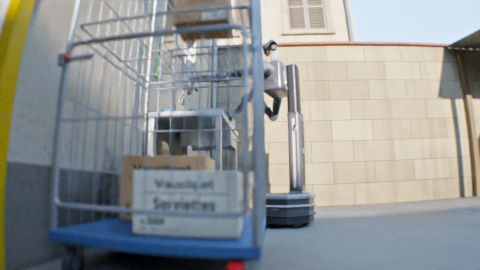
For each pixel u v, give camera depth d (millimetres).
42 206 1060
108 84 1626
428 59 4274
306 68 4503
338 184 4129
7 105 898
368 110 4263
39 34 1056
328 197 4114
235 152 3004
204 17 1108
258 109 897
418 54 4311
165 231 956
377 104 4261
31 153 1020
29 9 980
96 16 1477
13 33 910
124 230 1023
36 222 1016
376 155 4129
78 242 887
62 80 1007
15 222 908
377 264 1084
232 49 4714
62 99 967
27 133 1003
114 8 1667
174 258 1288
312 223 2404
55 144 963
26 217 966
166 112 2164
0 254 812
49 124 1132
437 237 1437
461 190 3843
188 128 2618
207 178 977
